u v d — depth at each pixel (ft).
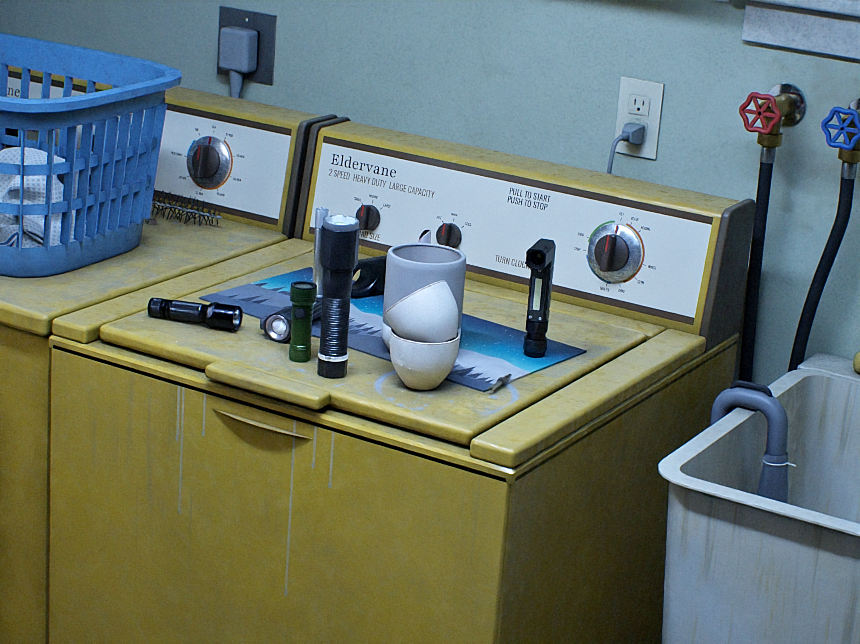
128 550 8.167
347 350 7.962
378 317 8.385
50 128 8.325
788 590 7.360
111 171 8.733
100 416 8.070
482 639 7.307
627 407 7.889
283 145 9.587
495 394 7.586
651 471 8.290
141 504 8.065
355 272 8.576
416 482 7.296
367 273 8.634
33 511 8.483
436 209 9.177
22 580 8.624
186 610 8.073
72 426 8.168
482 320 8.453
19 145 9.637
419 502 7.311
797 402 8.724
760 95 8.607
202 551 7.947
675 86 9.186
